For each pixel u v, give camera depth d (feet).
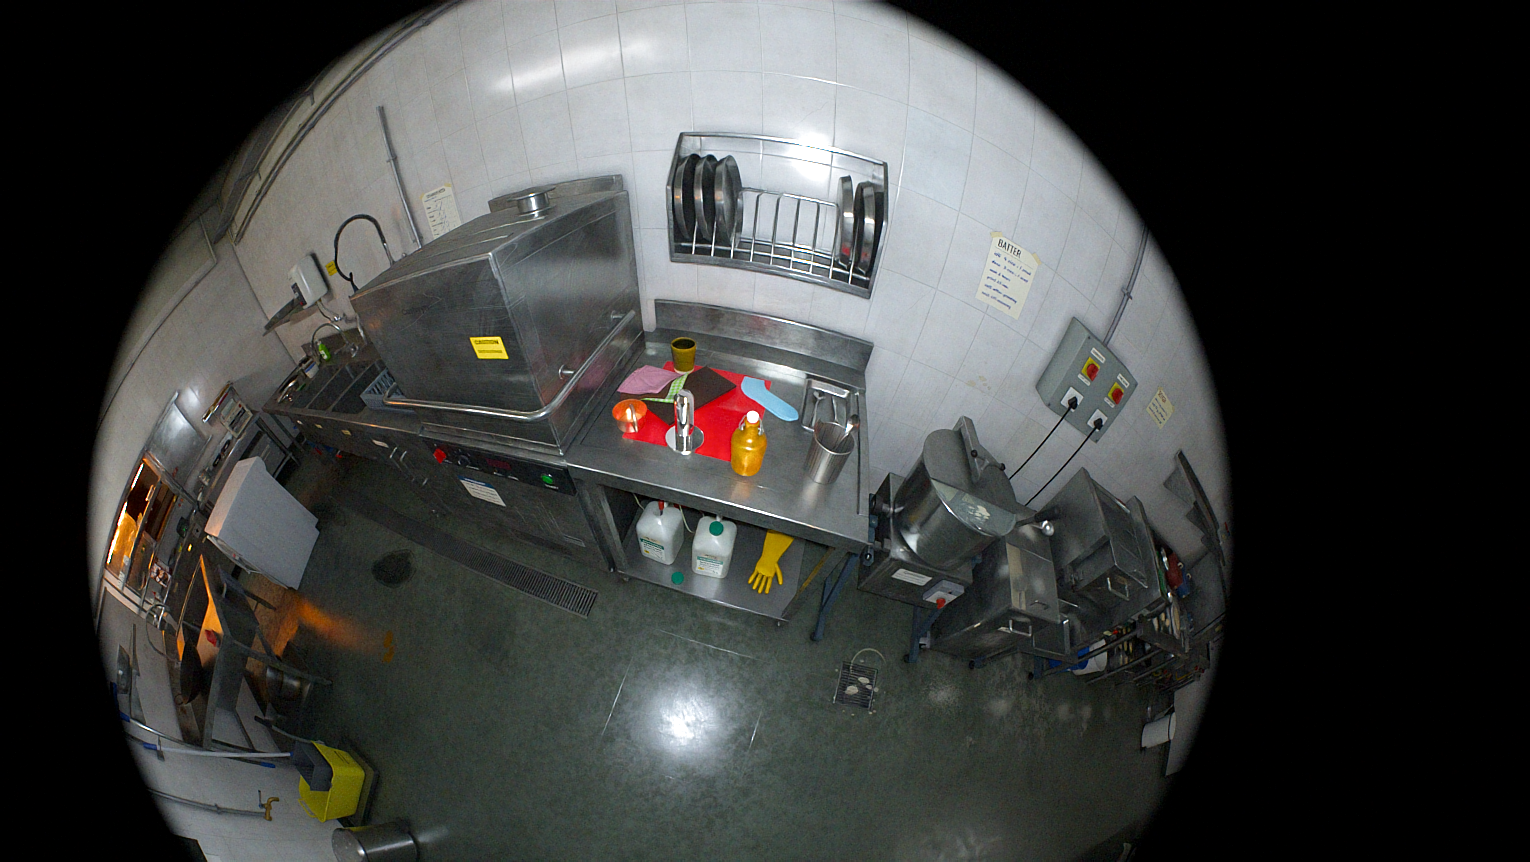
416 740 4.426
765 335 3.816
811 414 3.420
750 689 4.769
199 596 3.086
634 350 4.058
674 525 4.757
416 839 3.494
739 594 5.062
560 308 2.471
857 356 3.534
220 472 4.905
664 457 3.218
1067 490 2.750
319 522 6.880
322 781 2.912
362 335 4.231
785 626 5.182
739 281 3.385
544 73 1.307
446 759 4.306
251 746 2.586
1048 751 3.118
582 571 5.831
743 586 5.116
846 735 4.266
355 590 5.840
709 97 1.531
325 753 3.367
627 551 5.501
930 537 3.116
